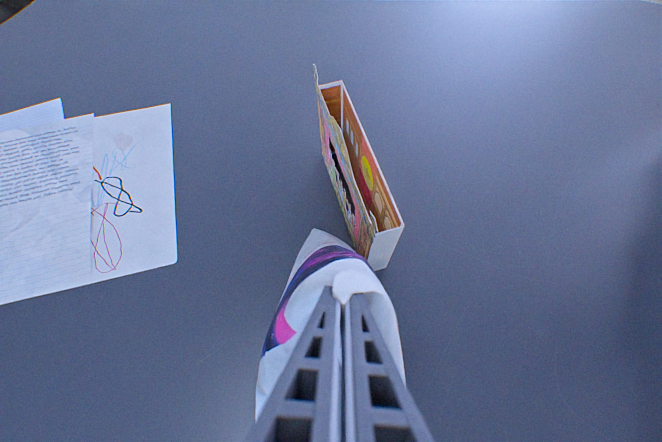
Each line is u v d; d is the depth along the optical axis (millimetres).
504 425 319
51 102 512
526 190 433
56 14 607
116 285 385
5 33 584
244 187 441
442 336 355
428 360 345
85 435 321
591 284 377
